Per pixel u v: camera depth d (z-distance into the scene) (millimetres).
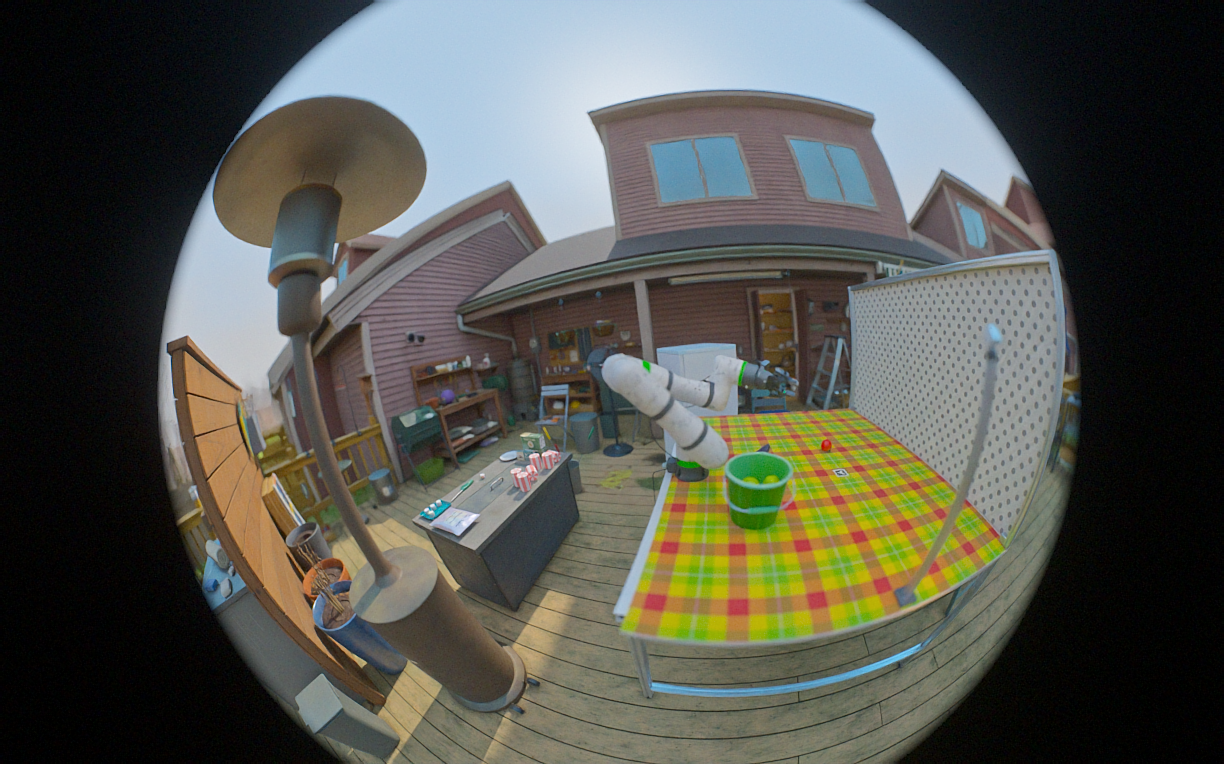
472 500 1368
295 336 312
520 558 1290
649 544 736
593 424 3378
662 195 3754
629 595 551
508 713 491
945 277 411
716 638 381
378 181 425
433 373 3444
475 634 617
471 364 4197
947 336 476
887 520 496
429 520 1139
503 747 294
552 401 5659
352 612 488
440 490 2611
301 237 231
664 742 375
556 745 361
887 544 417
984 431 137
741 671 654
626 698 624
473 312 3948
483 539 1026
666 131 3322
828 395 2782
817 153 2605
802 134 2544
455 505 1306
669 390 968
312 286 323
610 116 3344
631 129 3464
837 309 3541
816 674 471
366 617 325
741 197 3377
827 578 427
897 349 870
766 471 804
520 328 5468
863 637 511
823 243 2297
